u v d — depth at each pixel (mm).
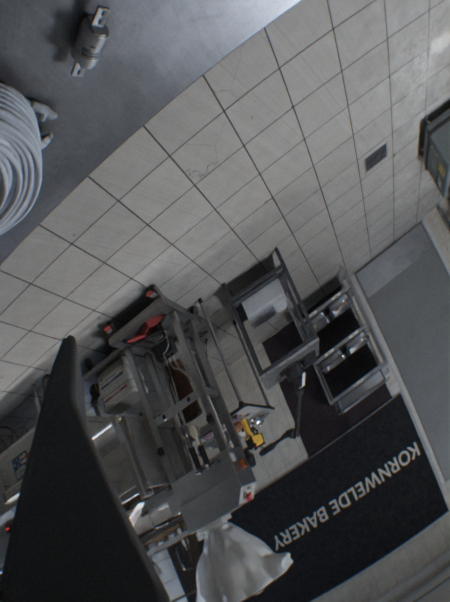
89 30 391
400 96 2709
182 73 523
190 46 497
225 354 4918
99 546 56
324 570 4593
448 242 4726
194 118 2043
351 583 4489
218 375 5373
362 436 4712
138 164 2091
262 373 3329
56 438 77
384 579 4378
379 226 4324
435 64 2593
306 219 3414
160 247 2727
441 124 2993
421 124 3134
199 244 2927
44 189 549
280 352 5173
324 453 4817
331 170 3029
